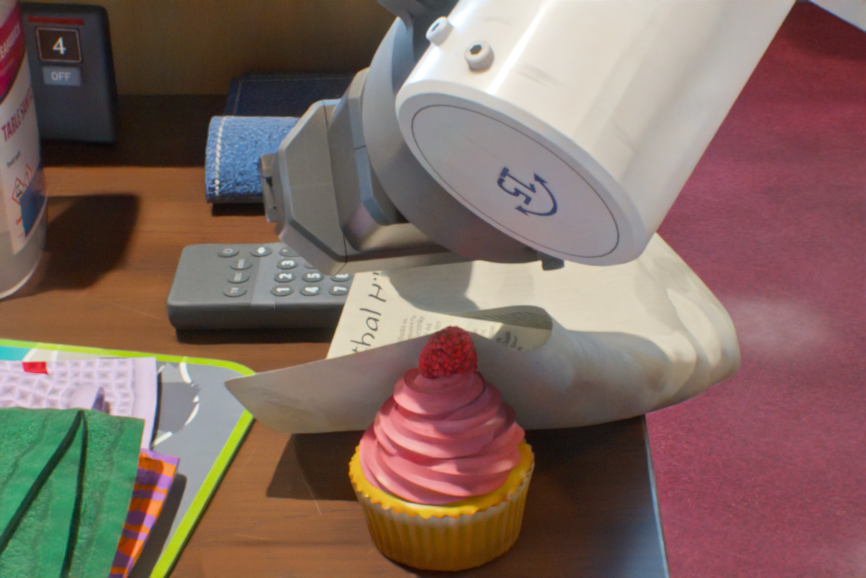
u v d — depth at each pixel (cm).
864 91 343.4
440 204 45.0
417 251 53.5
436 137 36.1
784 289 266.9
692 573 202.2
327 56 95.2
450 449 54.3
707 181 304.5
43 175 78.1
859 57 361.3
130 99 95.6
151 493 58.0
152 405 64.4
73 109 88.6
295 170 52.9
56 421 56.4
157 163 87.4
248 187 80.7
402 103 35.5
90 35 86.2
